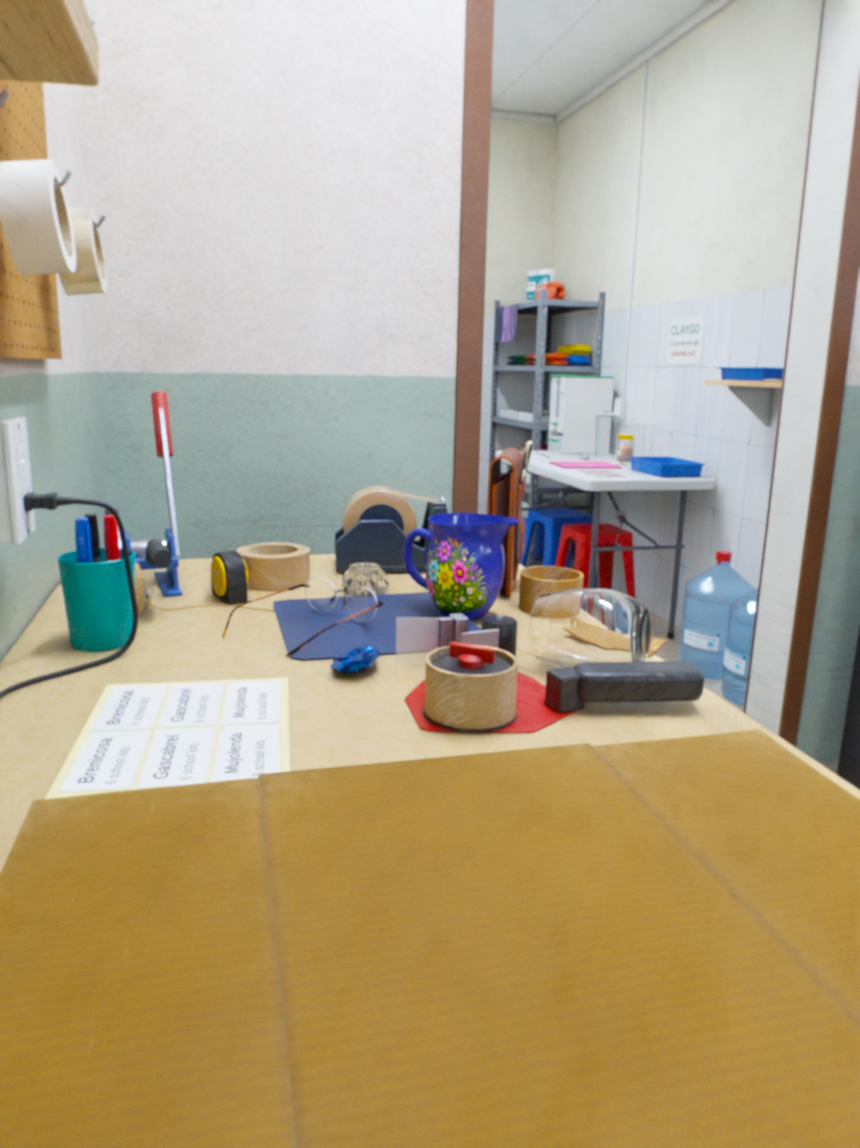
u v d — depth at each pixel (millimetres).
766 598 2278
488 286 5107
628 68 4034
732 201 3320
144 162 1565
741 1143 305
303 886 459
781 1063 342
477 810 543
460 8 1631
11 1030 353
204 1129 309
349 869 476
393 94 1640
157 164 1571
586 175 4627
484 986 386
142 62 1525
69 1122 311
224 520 1761
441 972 395
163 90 1544
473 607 999
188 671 832
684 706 767
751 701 2361
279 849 495
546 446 5032
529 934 423
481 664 720
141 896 447
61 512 1208
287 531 1798
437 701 708
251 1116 315
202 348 1669
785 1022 365
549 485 4687
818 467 2064
